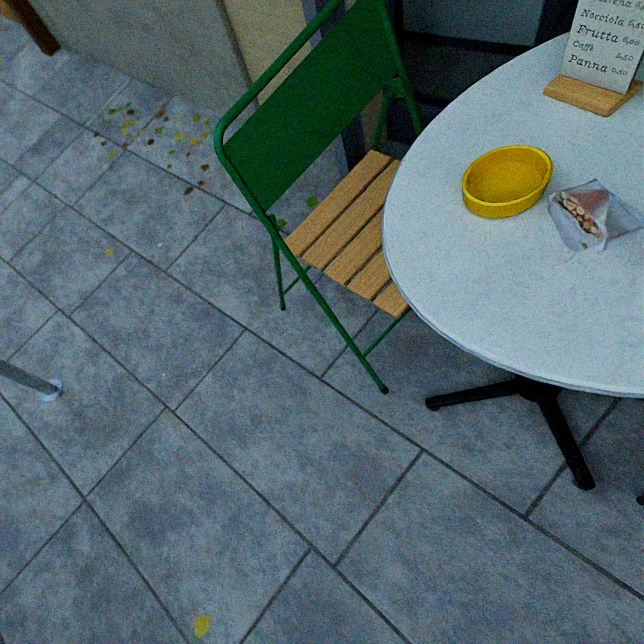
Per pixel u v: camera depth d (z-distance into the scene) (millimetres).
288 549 1306
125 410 1700
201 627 1302
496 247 666
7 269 2279
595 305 592
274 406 1504
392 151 1786
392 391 1393
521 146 682
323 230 1140
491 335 616
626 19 628
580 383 563
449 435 1290
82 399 1790
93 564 1489
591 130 695
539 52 783
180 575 1380
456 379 1348
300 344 1569
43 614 1477
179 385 1667
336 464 1358
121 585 1430
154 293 1904
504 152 695
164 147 2279
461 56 1858
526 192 678
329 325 1563
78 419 1755
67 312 2023
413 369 1401
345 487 1323
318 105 939
